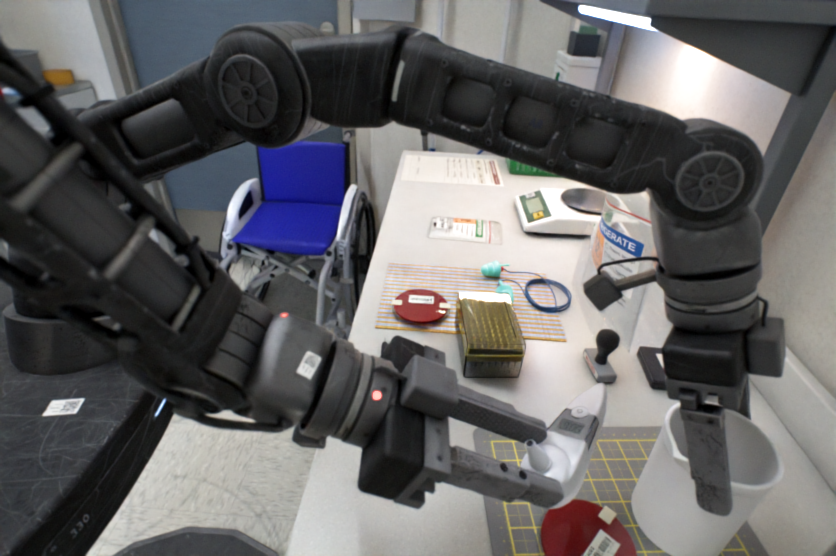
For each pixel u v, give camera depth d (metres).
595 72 1.400
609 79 1.284
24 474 0.401
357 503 0.478
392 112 0.348
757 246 0.314
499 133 0.332
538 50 1.884
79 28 1.946
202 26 1.994
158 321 0.237
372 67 0.334
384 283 0.823
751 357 0.348
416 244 0.949
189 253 0.259
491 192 1.202
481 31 1.860
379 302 0.775
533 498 0.346
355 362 0.315
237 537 1.070
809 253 0.595
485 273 0.836
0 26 1.961
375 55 0.330
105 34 1.942
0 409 0.458
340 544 0.443
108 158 0.218
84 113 0.443
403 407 0.316
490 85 0.321
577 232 0.987
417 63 0.327
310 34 0.382
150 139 0.436
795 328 0.609
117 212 0.231
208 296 0.267
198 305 0.261
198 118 0.396
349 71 0.341
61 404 0.466
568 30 1.838
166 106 0.419
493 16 1.830
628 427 0.573
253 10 1.950
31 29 1.960
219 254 1.705
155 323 0.236
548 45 1.872
